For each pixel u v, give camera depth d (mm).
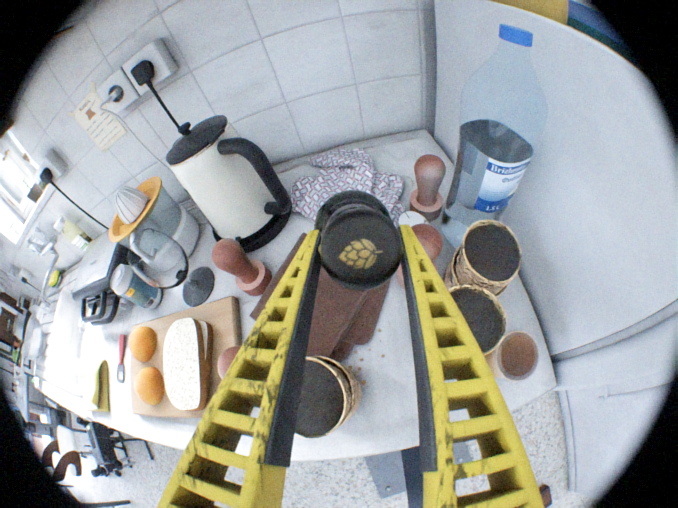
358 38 334
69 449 549
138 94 290
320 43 336
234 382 50
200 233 511
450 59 310
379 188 424
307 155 562
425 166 315
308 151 553
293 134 505
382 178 434
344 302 352
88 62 190
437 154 479
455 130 411
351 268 77
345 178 455
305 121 482
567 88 127
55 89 178
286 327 63
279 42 321
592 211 155
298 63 365
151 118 371
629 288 112
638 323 101
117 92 252
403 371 295
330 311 350
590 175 144
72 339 615
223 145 290
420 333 56
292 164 556
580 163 154
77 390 361
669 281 58
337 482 824
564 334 223
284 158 557
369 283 78
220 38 284
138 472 874
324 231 79
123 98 277
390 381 292
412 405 270
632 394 96
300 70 379
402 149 507
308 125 492
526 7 127
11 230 382
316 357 274
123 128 357
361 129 521
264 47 323
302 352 66
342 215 76
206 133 290
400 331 323
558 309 237
